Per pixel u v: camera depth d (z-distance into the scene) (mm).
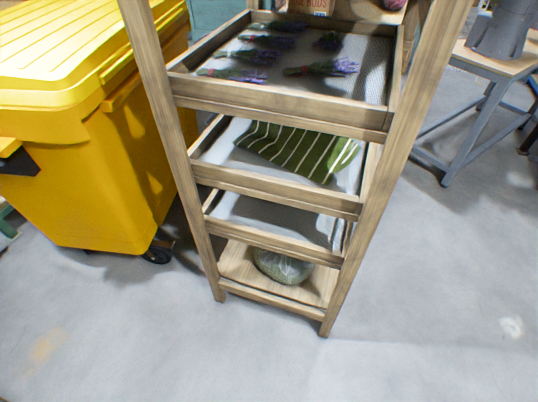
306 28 848
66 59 703
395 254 1433
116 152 900
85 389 1041
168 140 640
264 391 1042
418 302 1266
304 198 680
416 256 1425
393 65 595
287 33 817
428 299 1275
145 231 1185
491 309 1241
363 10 1154
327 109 504
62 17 920
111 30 829
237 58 695
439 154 1970
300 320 1217
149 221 1213
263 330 1189
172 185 1414
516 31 1268
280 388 1048
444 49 357
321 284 1105
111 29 834
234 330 1189
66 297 1280
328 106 499
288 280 1062
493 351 1126
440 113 2332
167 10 1084
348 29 816
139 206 1103
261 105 541
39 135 724
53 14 945
